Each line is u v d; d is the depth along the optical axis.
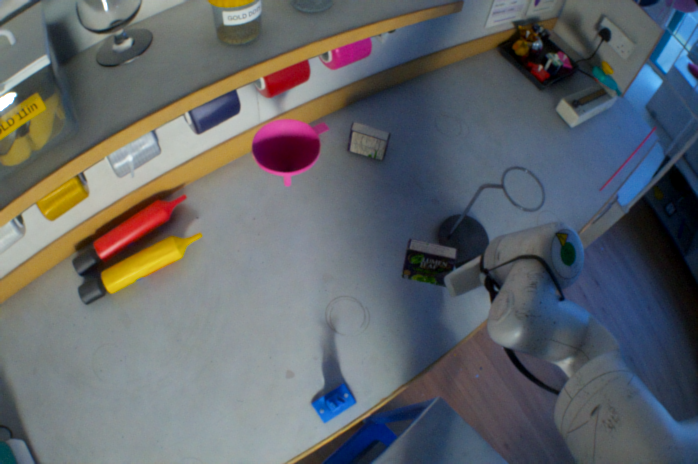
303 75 0.651
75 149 0.415
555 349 0.387
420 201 0.905
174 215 0.880
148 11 0.511
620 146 1.023
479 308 0.807
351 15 0.516
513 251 0.449
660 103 1.665
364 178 0.925
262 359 0.761
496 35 1.096
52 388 0.713
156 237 0.858
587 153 0.996
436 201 0.906
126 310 0.790
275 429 0.708
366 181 0.922
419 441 0.697
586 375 0.263
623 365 0.252
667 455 0.153
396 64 0.986
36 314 0.776
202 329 0.781
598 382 0.249
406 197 0.908
